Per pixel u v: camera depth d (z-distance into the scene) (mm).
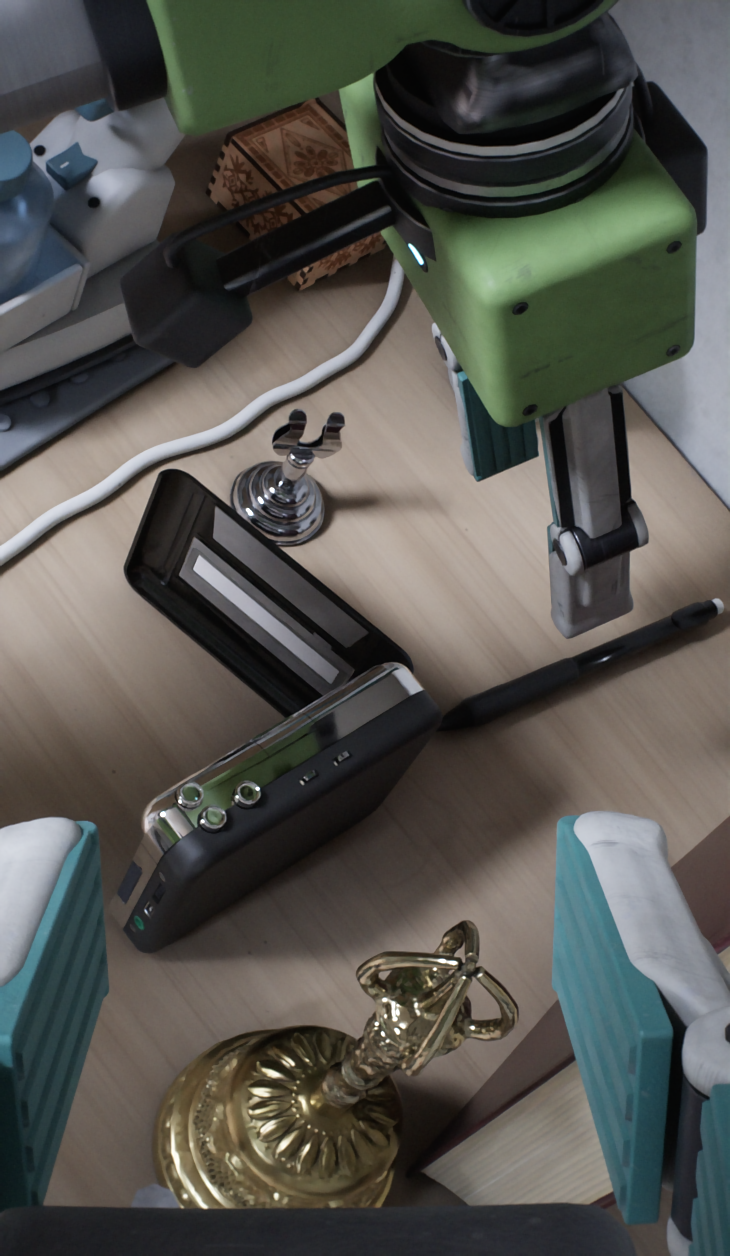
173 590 686
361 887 660
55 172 668
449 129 429
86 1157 582
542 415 485
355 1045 507
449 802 687
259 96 385
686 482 800
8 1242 82
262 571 645
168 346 474
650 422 811
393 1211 85
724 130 721
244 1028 620
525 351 458
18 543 680
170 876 565
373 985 467
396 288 796
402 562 734
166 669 679
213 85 378
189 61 370
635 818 232
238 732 676
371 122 472
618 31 417
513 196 440
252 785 570
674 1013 188
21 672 661
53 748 650
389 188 465
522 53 404
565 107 417
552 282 440
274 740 584
